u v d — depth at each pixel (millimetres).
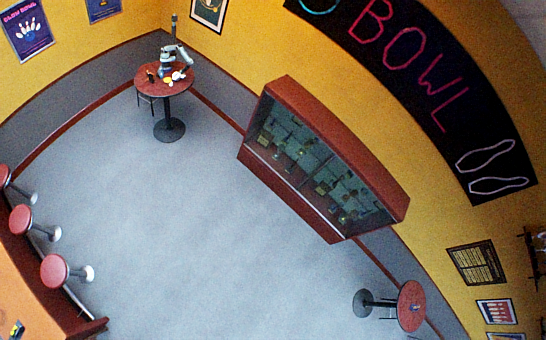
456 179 1718
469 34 766
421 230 2521
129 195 2450
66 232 1991
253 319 2743
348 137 2076
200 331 2448
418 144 1759
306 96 1997
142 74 1790
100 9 1179
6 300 871
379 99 1674
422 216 2356
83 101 2090
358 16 1146
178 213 2674
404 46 1150
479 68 894
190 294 2513
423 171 1932
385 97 1622
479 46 781
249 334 2673
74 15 979
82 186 2182
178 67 1986
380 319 3566
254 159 2908
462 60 942
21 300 953
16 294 938
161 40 2389
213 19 1766
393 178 2224
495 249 1843
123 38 1827
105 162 2374
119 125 2539
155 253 2451
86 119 2316
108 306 2060
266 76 2173
